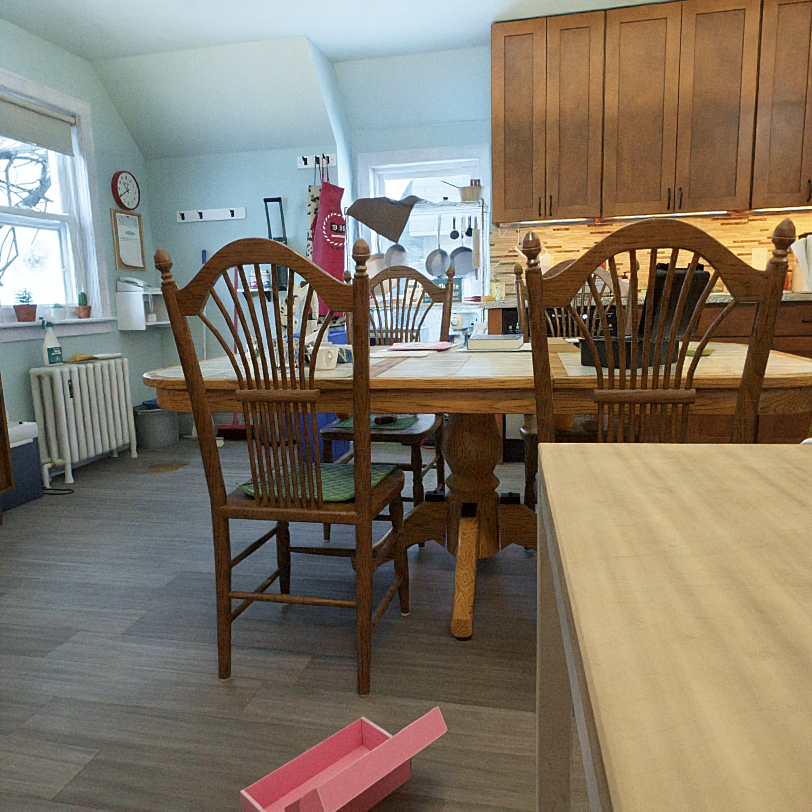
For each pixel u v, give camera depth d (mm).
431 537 2202
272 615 2015
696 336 3369
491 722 1482
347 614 2007
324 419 3726
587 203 3651
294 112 4123
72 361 3717
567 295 1321
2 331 3396
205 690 1636
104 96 4166
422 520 2197
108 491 3404
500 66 3631
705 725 157
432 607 2037
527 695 1578
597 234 3965
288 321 1456
